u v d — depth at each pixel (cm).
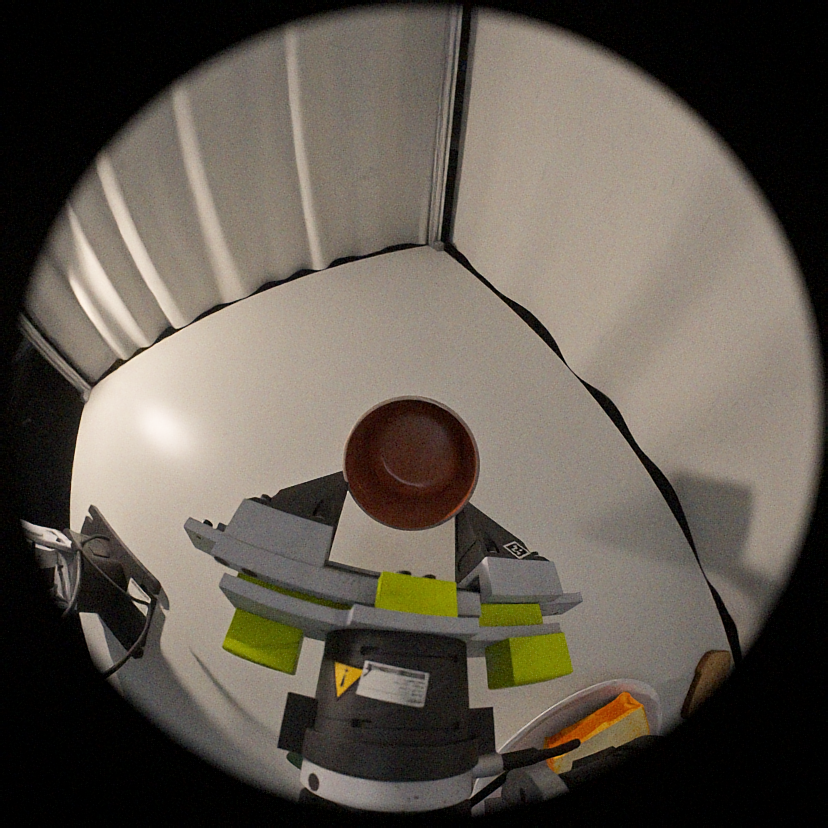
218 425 30.3
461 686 6.2
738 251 11.0
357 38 14.6
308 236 42.0
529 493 27.8
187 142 17.4
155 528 22.4
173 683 12.8
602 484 28.3
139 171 15.9
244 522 9.2
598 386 35.3
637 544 24.2
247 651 6.6
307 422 31.2
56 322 19.6
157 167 17.8
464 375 35.6
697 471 23.4
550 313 39.5
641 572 22.4
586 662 17.6
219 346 37.4
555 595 10.4
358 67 19.4
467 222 46.6
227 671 15.7
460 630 7.3
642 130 12.2
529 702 15.9
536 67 14.5
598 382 34.8
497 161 30.9
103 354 32.5
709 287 15.8
